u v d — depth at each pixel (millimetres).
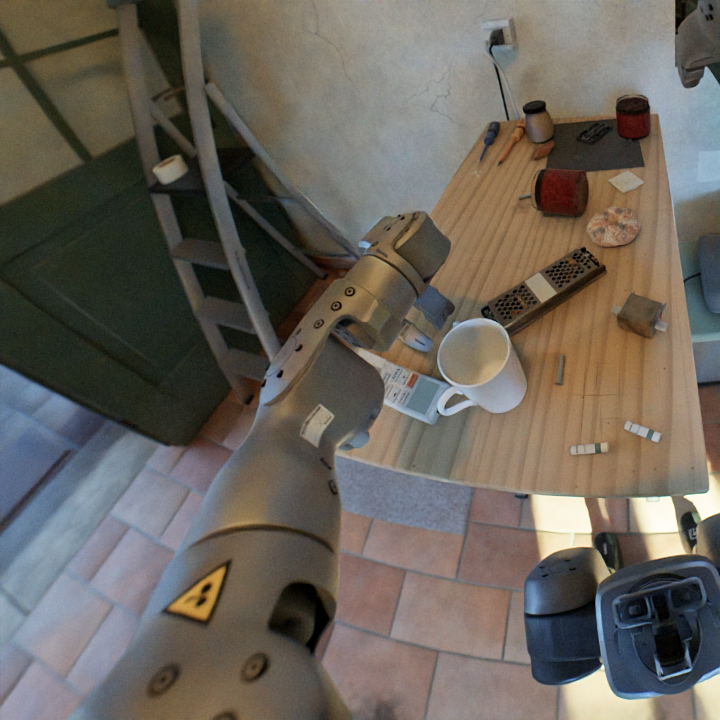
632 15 919
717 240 1006
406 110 1040
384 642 401
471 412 354
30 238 375
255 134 1064
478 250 593
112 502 436
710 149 1135
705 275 920
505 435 334
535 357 426
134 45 592
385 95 1010
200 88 625
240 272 710
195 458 620
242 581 53
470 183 764
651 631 168
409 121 1060
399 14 885
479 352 391
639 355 429
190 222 812
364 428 163
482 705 337
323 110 1026
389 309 219
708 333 849
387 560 553
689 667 143
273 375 141
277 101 998
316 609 73
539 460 312
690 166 1166
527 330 462
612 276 546
